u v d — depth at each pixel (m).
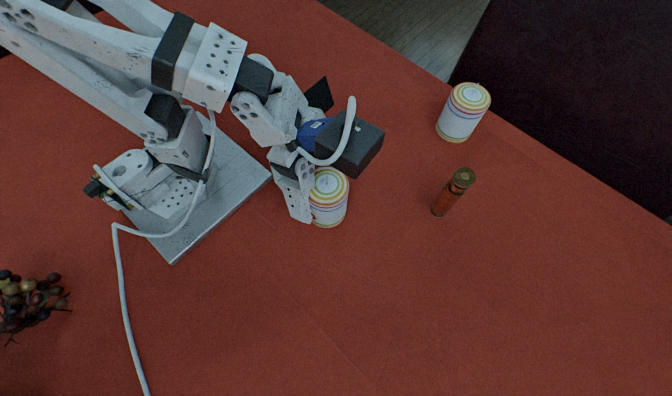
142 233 0.360
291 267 0.370
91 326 0.339
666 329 0.343
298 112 0.291
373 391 0.315
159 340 0.333
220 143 0.434
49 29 0.189
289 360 0.326
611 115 0.445
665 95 0.399
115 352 0.328
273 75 0.252
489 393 0.315
